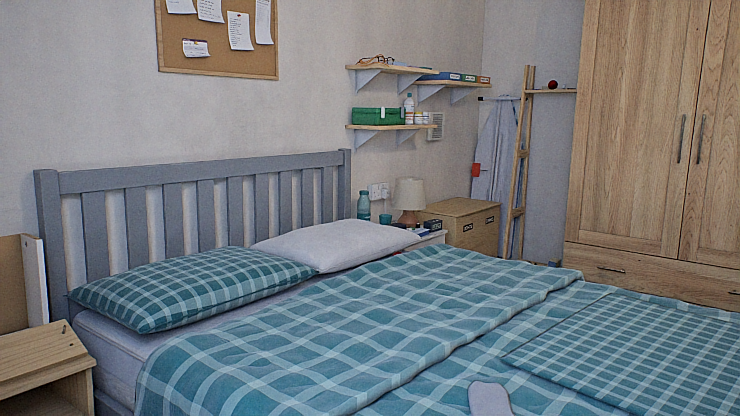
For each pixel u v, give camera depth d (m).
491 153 3.781
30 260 1.554
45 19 1.624
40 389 1.621
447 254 2.241
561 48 3.472
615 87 2.736
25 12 1.583
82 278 1.796
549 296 1.847
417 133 3.281
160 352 1.332
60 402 1.552
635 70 2.671
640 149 2.699
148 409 1.286
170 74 1.954
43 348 1.425
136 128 1.878
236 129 2.211
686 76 2.535
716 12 2.438
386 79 2.970
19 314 1.603
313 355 1.330
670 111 2.599
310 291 1.769
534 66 3.548
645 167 2.695
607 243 2.846
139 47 1.854
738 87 2.427
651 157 2.673
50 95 1.657
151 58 1.892
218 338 1.405
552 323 1.614
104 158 1.804
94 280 1.777
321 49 2.544
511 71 3.698
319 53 2.536
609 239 2.837
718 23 2.438
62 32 1.663
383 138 3.013
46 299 1.549
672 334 1.525
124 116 1.840
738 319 1.649
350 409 1.101
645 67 2.642
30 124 1.624
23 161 1.621
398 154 3.148
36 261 1.527
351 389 1.157
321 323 1.521
